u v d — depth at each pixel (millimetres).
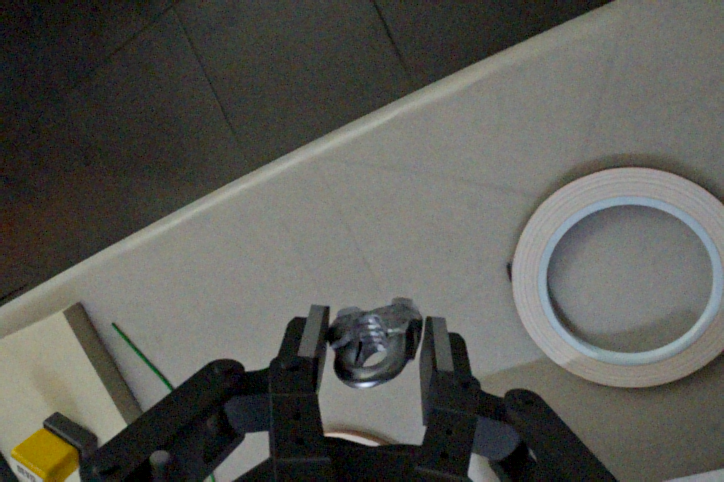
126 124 1506
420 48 1139
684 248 248
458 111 267
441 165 280
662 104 231
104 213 1660
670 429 281
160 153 1495
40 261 1870
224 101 1361
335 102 1254
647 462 293
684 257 249
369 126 288
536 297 279
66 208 1721
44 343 439
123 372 439
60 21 1469
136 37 1392
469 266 294
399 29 1141
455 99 265
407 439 351
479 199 279
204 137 1422
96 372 424
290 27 1228
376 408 351
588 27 232
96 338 433
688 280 252
